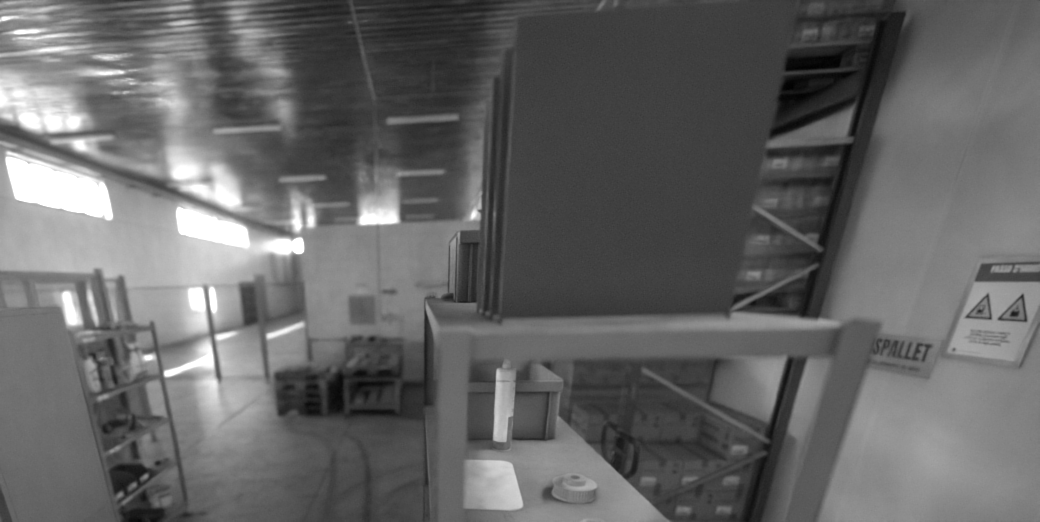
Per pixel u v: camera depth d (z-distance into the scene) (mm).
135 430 3674
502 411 1226
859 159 2699
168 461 4134
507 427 1240
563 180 553
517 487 1032
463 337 516
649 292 588
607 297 593
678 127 527
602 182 550
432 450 1285
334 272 9258
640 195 552
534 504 960
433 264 9075
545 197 560
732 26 493
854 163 2707
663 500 3666
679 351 509
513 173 554
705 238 563
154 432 6428
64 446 1875
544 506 951
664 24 497
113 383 3437
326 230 9005
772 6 485
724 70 506
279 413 7550
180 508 4207
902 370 2589
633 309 596
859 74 2671
